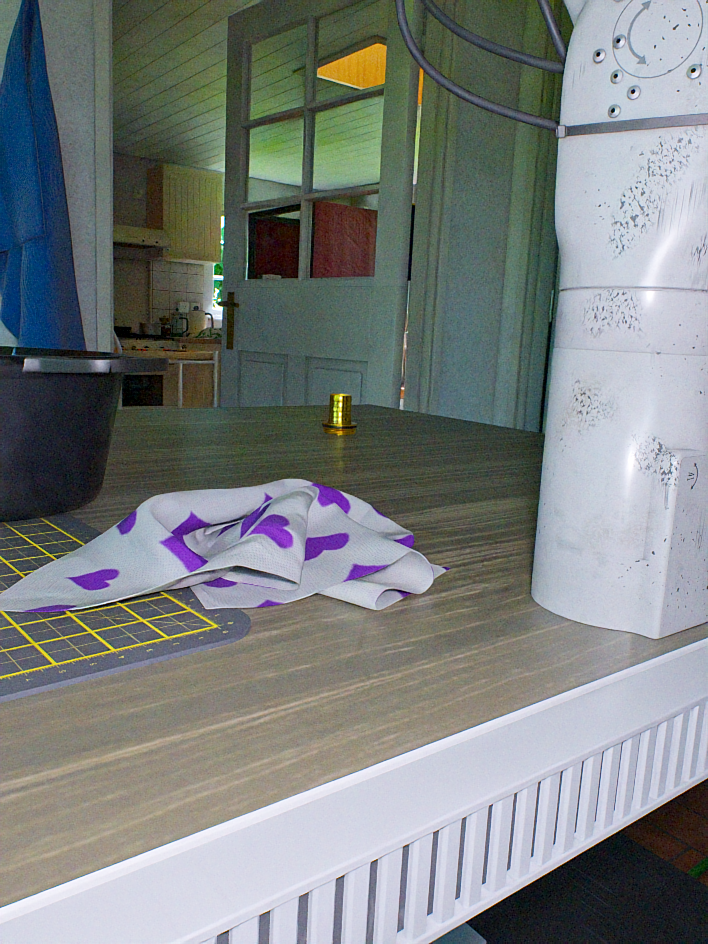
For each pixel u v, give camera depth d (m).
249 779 0.251
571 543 0.405
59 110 1.496
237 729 0.281
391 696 0.313
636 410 0.378
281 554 0.403
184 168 5.922
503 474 0.840
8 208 1.404
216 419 1.199
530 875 0.276
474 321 2.258
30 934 0.187
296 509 0.443
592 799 0.295
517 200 2.242
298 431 1.107
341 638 0.369
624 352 0.377
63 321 1.454
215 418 1.211
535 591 0.436
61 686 0.306
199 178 6.008
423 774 0.264
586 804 0.293
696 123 0.348
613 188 0.371
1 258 1.465
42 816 0.227
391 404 2.257
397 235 2.179
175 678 0.319
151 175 6.003
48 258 1.409
